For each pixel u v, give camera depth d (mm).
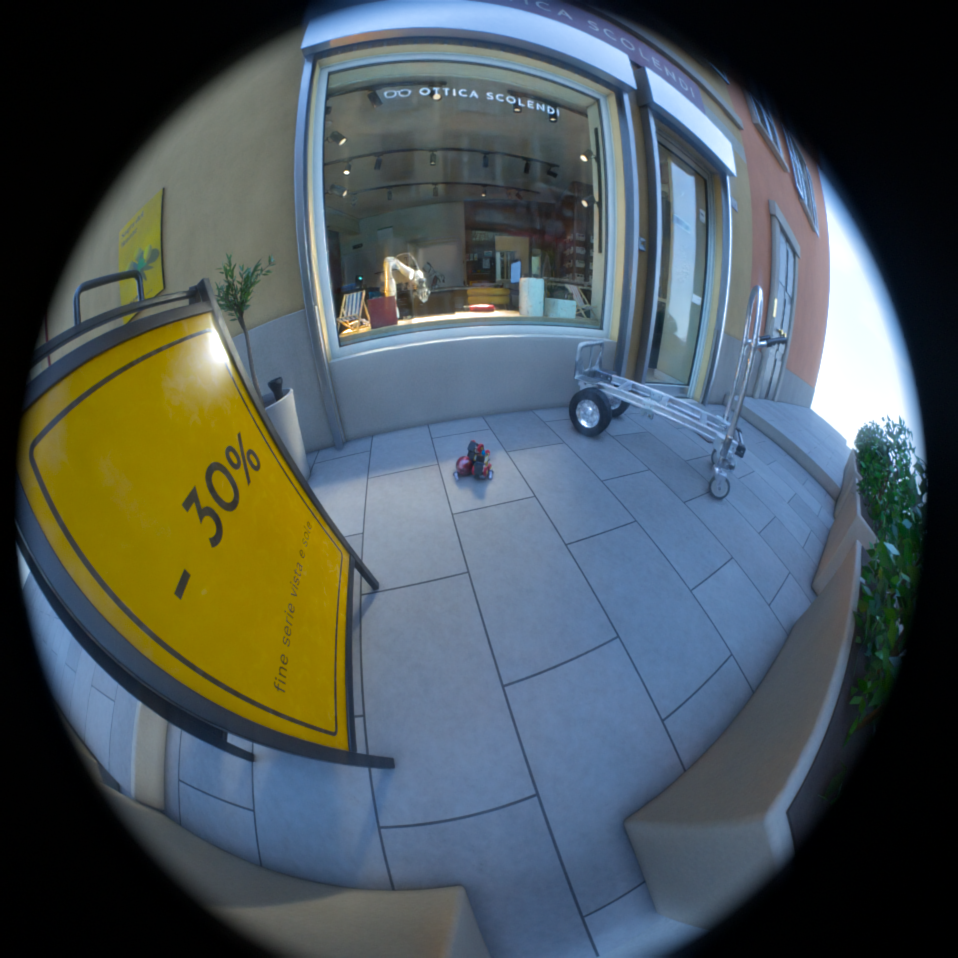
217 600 231
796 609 497
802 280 1261
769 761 104
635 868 181
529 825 325
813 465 1128
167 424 195
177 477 207
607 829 282
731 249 1172
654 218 1034
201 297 256
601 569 811
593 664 591
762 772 100
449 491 1139
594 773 391
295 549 451
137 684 118
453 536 951
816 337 2099
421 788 396
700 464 1259
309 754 251
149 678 91
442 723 512
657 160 722
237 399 362
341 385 1355
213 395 296
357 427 1517
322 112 436
